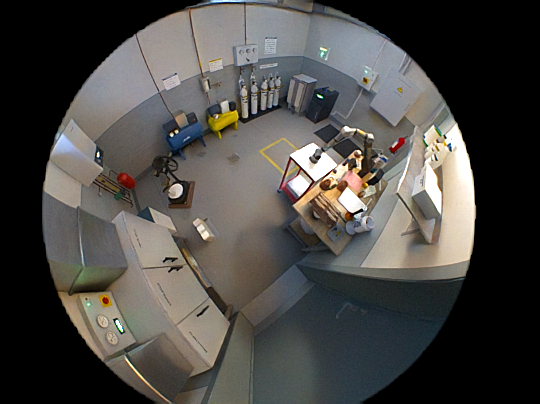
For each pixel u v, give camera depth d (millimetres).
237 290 1671
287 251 1855
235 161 2345
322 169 1282
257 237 1915
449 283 127
